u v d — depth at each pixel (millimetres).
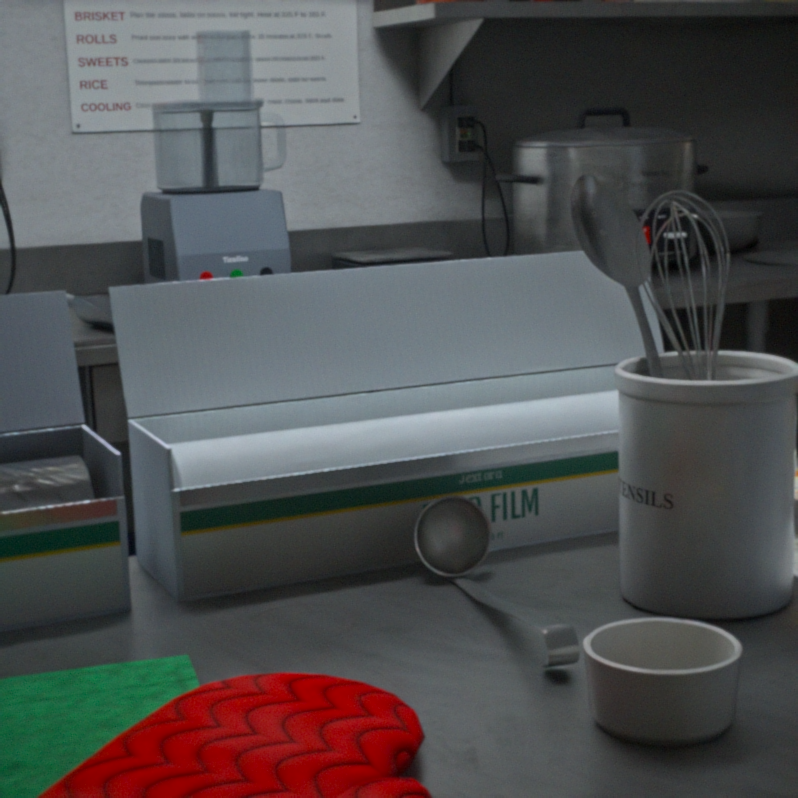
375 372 1232
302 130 3087
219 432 1178
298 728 772
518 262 1302
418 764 793
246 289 1203
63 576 1029
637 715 802
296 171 3096
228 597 1075
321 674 861
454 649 959
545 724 839
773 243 3509
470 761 795
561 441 1175
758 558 991
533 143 2951
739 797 746
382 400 1231
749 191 3565
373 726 781
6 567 1012
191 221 2608
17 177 2870
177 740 752
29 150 2871
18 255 2852
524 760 794
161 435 1159
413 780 736
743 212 3391
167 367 1167
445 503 1115
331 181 3131
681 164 2924
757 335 2920
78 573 1033
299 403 1201
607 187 1129
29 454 1119
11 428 1113
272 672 929
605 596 1052
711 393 963
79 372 2417
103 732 837
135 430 1130
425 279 1265
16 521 1010
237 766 724
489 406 1219
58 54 2864
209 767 722
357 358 1228
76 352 2334
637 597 1023
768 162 3574
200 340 1181
